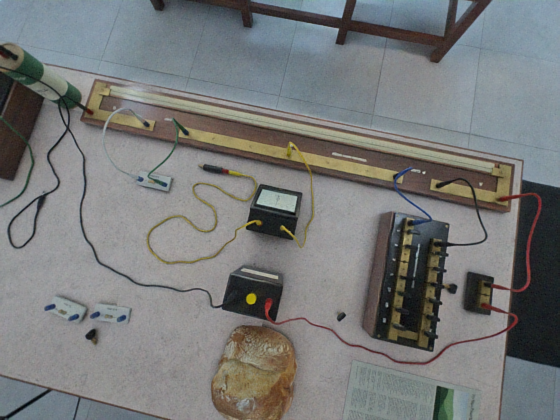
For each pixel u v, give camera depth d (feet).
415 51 5.066
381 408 1.780
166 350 1.858
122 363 1.850
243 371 1.556
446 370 1.813
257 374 1.550
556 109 4.848
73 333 1.885
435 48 5.069
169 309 1.900
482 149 4.755
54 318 1.902
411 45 5.086
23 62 1.675
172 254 1.958
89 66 5.119
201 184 2.035
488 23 5.133
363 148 1.985
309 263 1.934
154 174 2.013
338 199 2.002
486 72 4.979
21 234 1.997
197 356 1.850
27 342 1.880
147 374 1.837
